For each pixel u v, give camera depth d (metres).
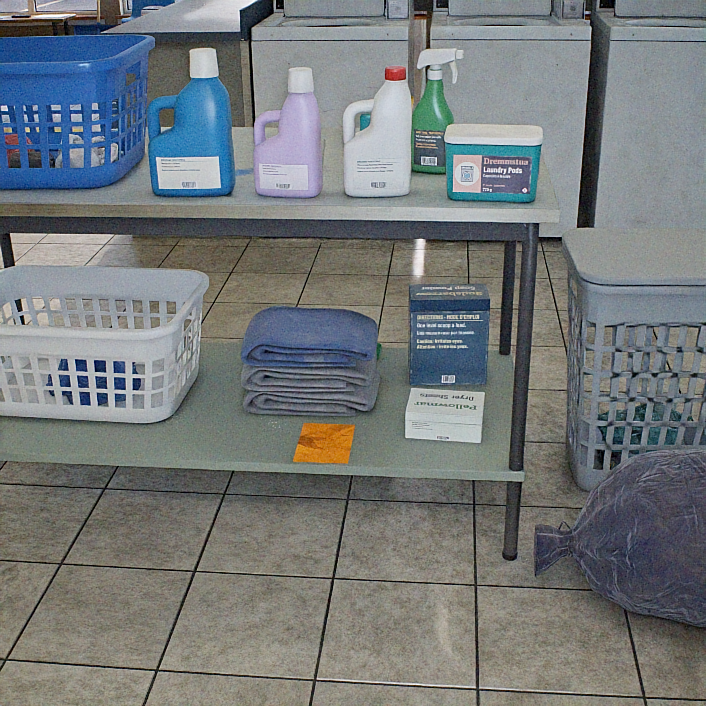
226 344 2.815
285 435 2.341
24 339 2.303
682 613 2.016
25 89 1.947
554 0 4.367
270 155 1.938
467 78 4.041
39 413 2.416
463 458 2.234
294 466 2.226
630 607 2.074
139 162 2.263
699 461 2.067
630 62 3.946
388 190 1.956
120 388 2.447
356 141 1.919
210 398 2.518
